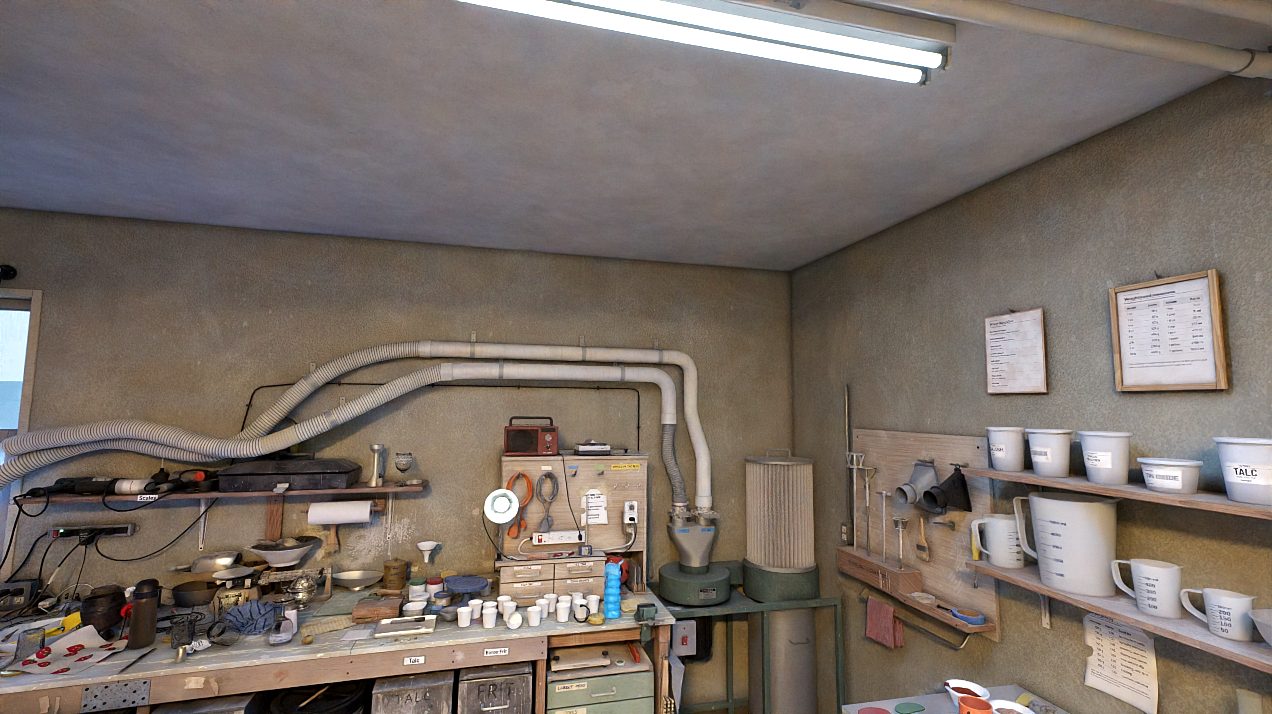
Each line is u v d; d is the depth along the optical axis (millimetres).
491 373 2853
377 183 2220
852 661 2863
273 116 1720
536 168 2058
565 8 1127
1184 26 1297
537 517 2647
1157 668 1592
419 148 1912
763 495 3007
